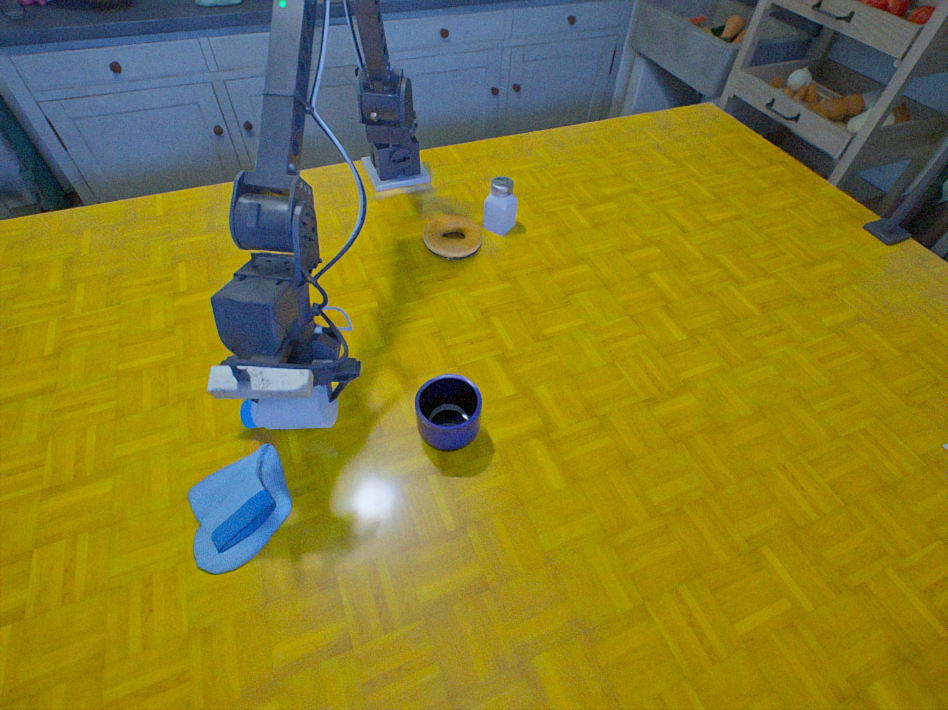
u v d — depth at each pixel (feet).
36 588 1.731
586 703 1.590
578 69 7.520
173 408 2.209
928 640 1.748
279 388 1.566
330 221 3.104
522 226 3.156
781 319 2.727
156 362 2.364
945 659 1.713
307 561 1.826
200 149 6.292
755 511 2.022
